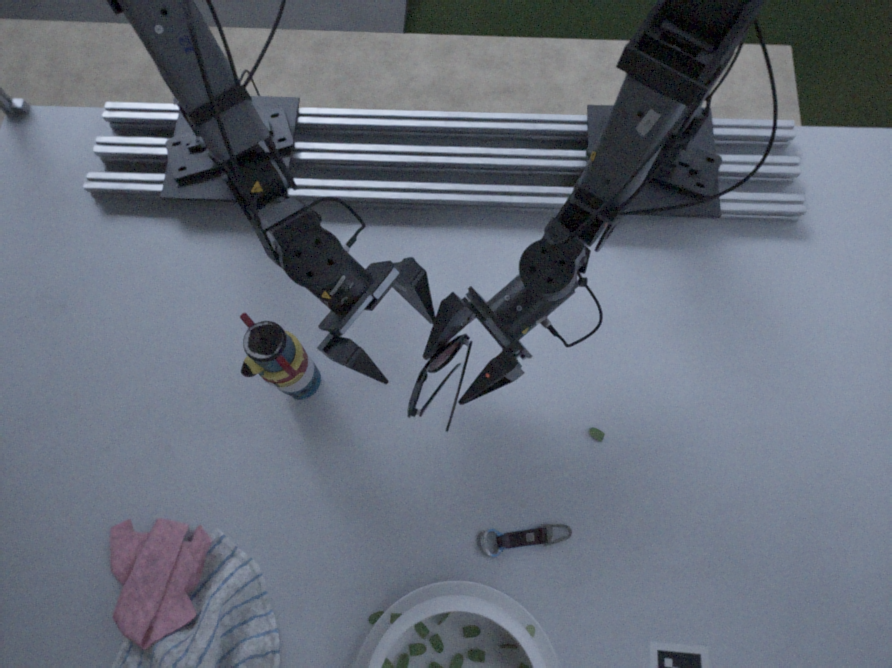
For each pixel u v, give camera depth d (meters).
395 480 0.863
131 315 0.950
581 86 2.136
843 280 0.936
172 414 0.901
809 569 0.813
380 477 0.864
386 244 0.976
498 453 0.870
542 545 0.831
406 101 2.137
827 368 0.895
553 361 0.909
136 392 0.912
